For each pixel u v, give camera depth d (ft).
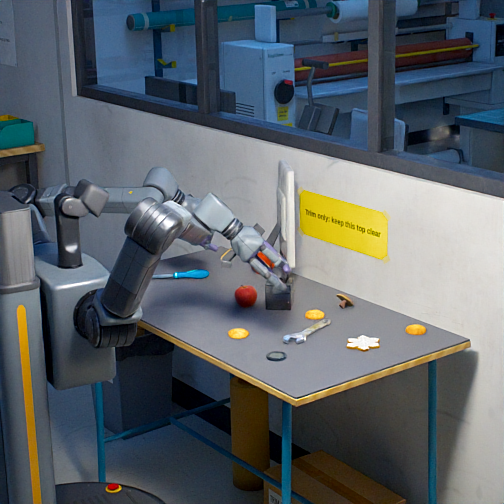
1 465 10.165
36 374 9.766
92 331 9.396
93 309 9.433
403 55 23.121
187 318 11.273
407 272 11.347
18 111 17.773
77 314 9.684
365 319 11.128
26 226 9.474
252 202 13.235
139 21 24.652
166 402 14.696
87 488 11.478
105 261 16.397
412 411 11.676
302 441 13.325
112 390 14.357
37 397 9.820
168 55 25.913
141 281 8.983
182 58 26.149
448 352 10.426
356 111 18.009
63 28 16.104
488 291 10.519
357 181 11.694
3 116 17.786
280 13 21.548
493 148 18.946
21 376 9.707
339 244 12.092
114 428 14.573
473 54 24.599
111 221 16.033
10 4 17.258
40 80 16.974
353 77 22.855
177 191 11.400
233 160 13.383
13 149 16.973
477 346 10.763
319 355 10.284
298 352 10.363
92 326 9.387
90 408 15.374
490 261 10.429
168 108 14.425
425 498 11.766
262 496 13.005
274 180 12.818
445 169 10.761
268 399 13.727
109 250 16.239
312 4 27.332
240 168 13.301
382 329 10.861
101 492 11.393
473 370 10.864
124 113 15.191
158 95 16.024
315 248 12.454
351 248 11.946
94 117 15.866
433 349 10.355
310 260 12.565
